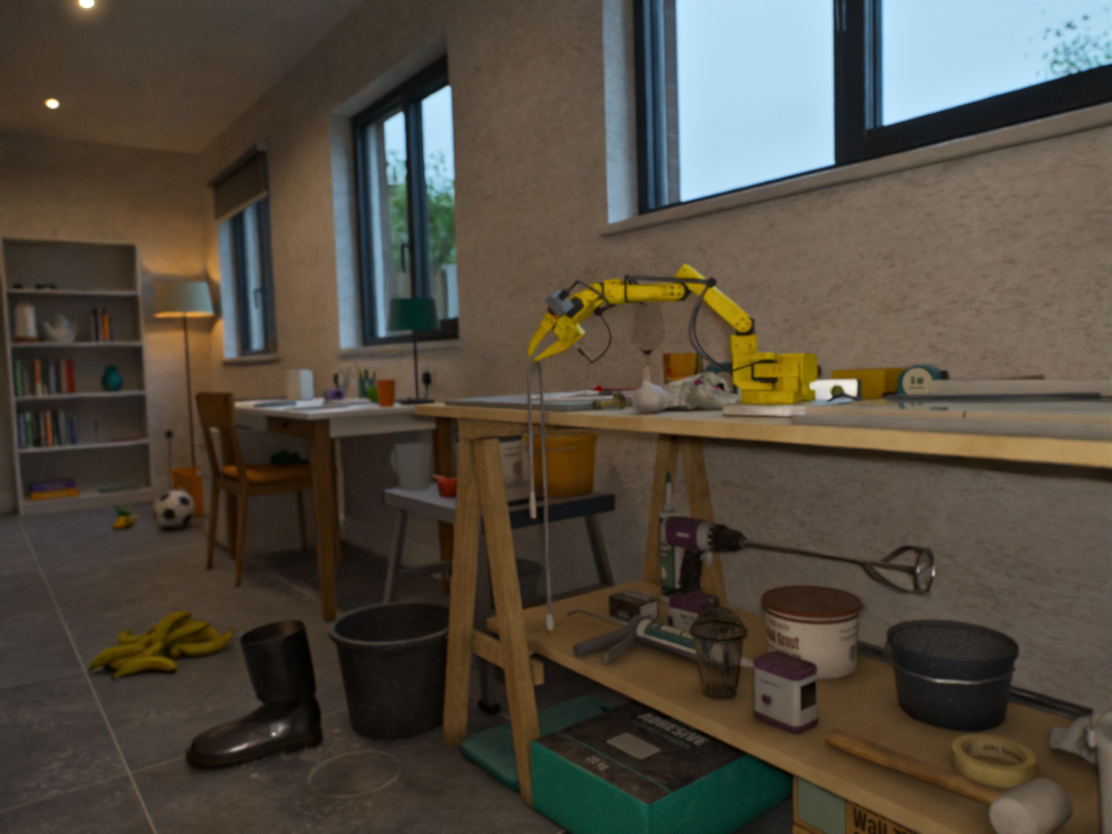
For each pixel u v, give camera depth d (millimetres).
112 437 5740
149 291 5872
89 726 2042
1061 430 776
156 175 5872
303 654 1860
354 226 4080
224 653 2538
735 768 1488
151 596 3214
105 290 5517
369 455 3862
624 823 1382
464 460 1727
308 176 4259
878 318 1690
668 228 2163
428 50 3226
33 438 5336
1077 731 1132
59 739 1974
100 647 2632
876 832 1193
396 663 1875
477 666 2353
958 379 1293
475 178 2928
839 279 1757
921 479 1637
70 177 5552
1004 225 1476
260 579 3421
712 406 1341
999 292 1491
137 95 4707
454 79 2999
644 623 1639
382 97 3749
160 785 1738
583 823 1468
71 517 5069
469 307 3023
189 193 6010
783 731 1256
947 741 1207
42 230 5466
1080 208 1376
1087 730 926
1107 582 1381
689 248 2107
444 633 1915
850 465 1766
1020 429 806
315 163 4167
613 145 2358
